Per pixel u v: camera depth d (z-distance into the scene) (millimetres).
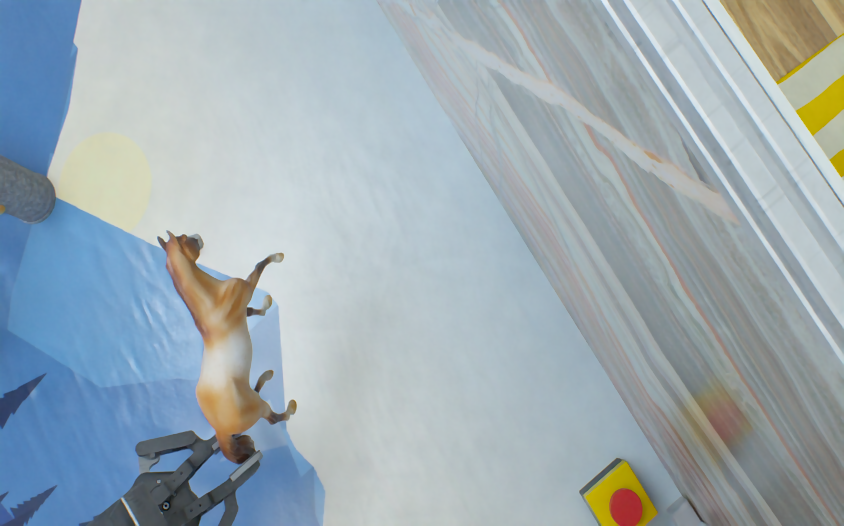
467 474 975
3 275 1032
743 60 328
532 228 918
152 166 1045
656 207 512
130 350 1012
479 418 984
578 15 461
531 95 634
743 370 527
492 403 985
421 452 980
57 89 1064
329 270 1017
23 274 1031
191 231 1030
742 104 327
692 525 931
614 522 909
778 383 483
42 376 1011
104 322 1018
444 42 821
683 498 946
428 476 976
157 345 1011
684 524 932
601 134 532
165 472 724
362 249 1019
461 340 998
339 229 1024
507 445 978
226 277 1020
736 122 331
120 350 1012
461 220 1019
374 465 980
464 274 1009
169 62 1064
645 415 903
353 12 1064
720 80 332
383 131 1040
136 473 990
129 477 990
